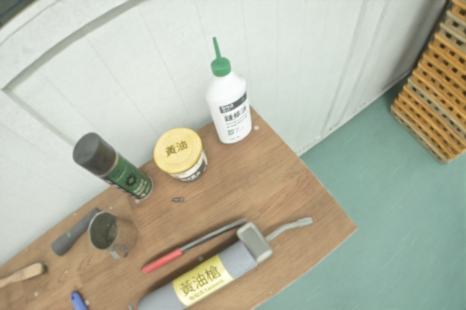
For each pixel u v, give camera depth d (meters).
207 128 0.551
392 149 1.269
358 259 1.012
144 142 0.543
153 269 0.383
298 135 1.125
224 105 0.396
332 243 0.386
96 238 0.394
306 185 0.449
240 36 0.457
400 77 1.478
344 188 1.209
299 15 0.492
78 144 0.325
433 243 0.950
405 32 0.931
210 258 0.372
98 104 0.385
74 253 0.439
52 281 0.407
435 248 0.934
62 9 0.212
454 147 0.982
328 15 0.543
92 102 0.373
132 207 0.478
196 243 0.392
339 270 1.006
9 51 0.200
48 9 0.200
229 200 0.458
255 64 0.555
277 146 0.501
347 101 1.178
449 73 0.813
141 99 0.441
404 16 0.785
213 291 0.342
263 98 0.697
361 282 0.952
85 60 0.306
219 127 0.461
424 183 1.124
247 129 0.504
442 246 0.927
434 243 0.948
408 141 1.274
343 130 1.387
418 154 1.219
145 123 0.499
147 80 0.415
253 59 0.537
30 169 0.373
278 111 0.816
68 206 0.532
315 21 0.538
